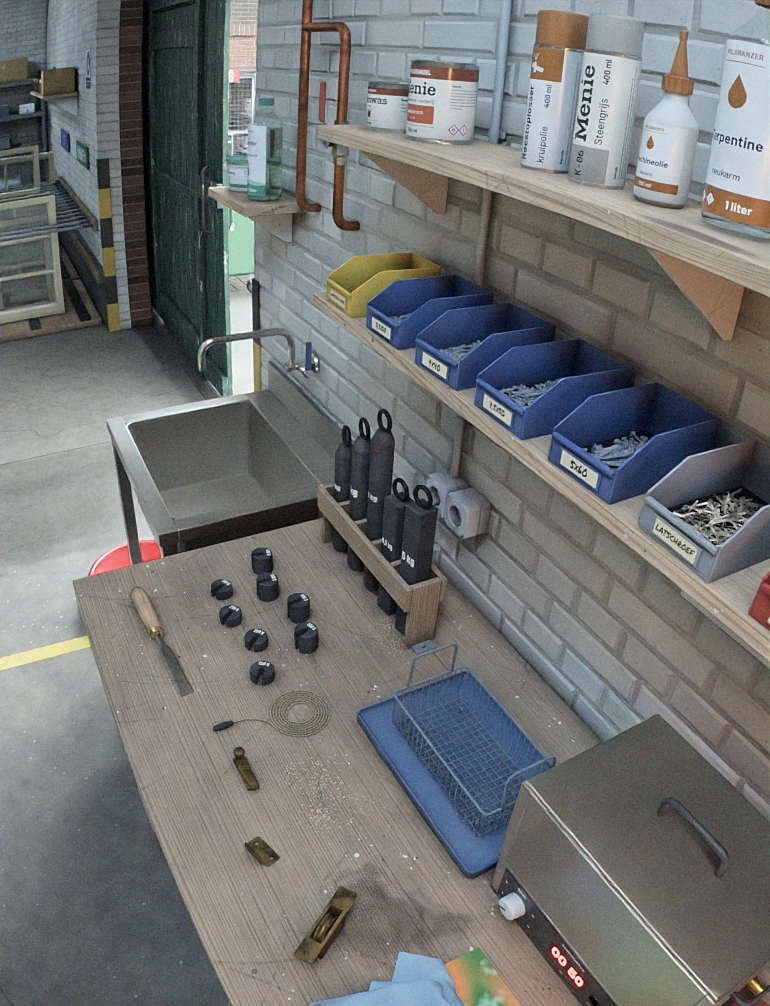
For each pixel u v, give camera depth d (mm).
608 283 978
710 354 862
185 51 3569
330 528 1600
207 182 3529
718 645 945
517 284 1149
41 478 3394
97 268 5010
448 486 1392
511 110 1053
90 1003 1465
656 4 765
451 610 1457
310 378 1865
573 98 811
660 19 769
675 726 1044
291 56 1660
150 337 4929
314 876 965
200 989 1554
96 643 1310
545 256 1076
